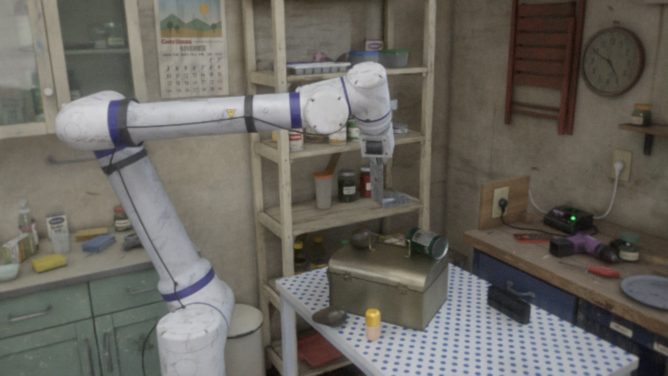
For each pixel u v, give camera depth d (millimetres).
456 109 3040
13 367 1881
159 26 2258
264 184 2657
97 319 1973
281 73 2181
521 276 2010
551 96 2487
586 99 2337
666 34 2015
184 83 2359
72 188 2247
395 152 2989
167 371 1387
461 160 3066
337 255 1728
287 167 2290
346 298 1718
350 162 2864
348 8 2655
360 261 1685
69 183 2237
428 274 1601
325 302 1796
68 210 2259
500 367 1447
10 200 2149
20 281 1853
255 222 2652
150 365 2121
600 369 1432
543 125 2549
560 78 2394
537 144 2595
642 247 2050
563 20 2338
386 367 1454
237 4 2395
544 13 2414
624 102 2193
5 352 1850
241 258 2690
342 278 1705
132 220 1492
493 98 2792
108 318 1992
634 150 2186
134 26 1997
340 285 1717
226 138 2512
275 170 2668
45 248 2125
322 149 2364
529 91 2590
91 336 1977
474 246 2178
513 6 2570
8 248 1930
